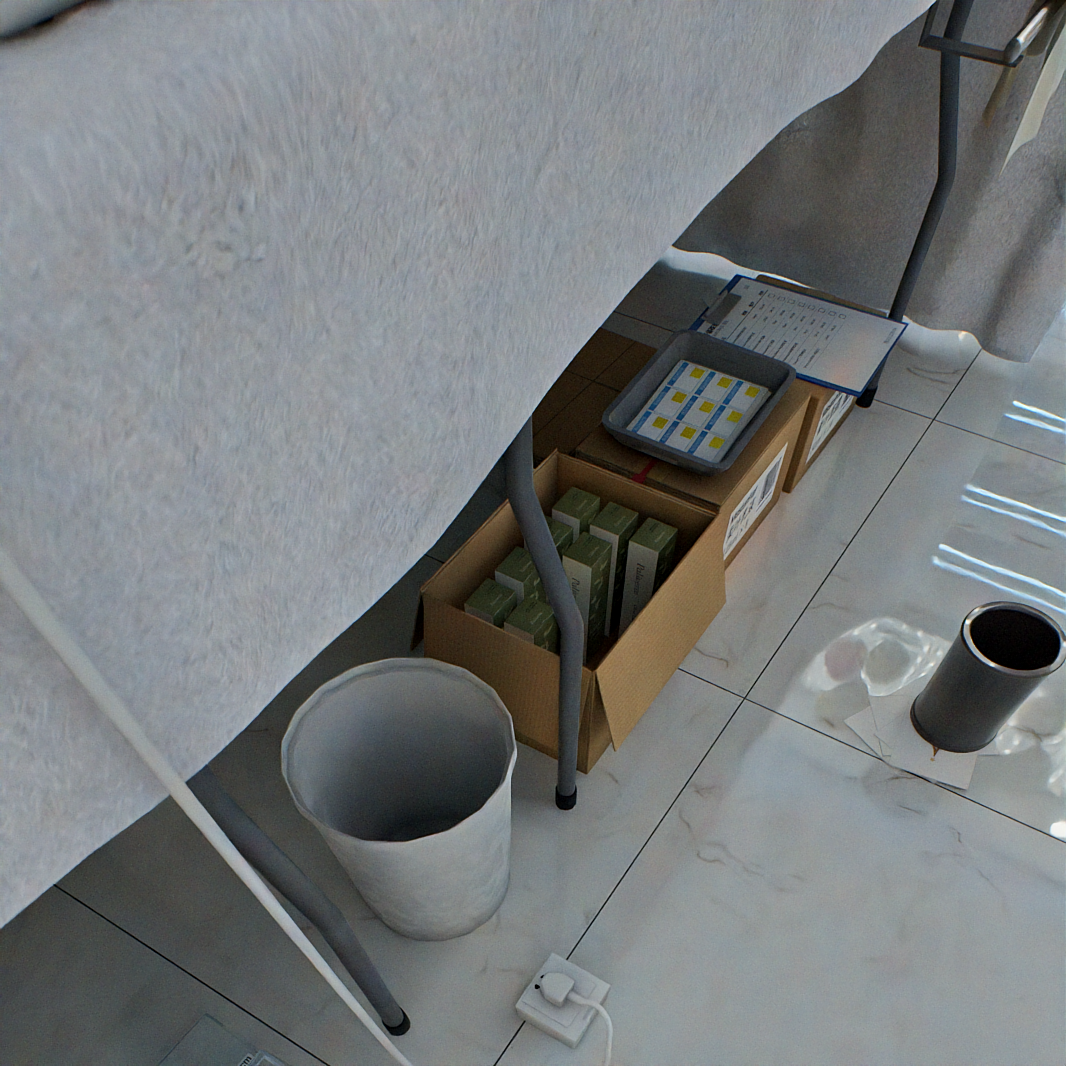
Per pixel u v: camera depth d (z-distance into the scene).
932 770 1.005
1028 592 1.142
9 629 0.211
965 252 1.270
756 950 0.910
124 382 0.203
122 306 0.194
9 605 0.208
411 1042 0.870
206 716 0.289
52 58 0.183
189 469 0.231
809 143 1.280
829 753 1.027
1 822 0.239
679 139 0.362
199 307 0.210
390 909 0.837
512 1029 0.874
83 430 0.201
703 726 1.048
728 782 1.010
